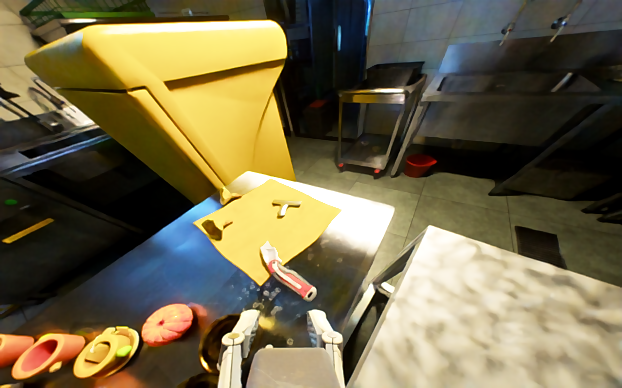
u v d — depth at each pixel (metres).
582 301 0.264
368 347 0.272
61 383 0.259
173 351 0.272
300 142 2.504
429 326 0.261
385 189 1.604
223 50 0.578
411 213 1.374
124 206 1.840
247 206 0.496
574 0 0.946
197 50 0.526
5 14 1.027
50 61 0.541
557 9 0.986
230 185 0.582
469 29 1.172
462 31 1.191
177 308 0.286
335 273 0.333
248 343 0.105
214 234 0.424
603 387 0.204
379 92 1.054
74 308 0.338
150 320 0.270
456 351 0.239
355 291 0.307
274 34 0.686
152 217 1.666
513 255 0.323
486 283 0.294
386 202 1.486
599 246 1.046
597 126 1.274
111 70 0.420
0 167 0.927
